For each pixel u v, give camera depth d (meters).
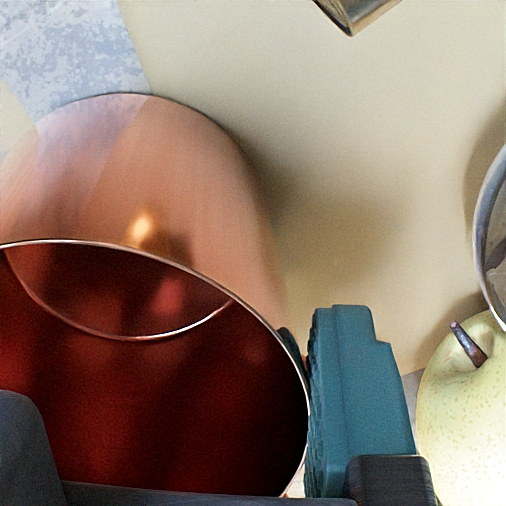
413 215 0.206
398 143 0.193
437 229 0.209
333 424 0.092
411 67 0.182
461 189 0.203
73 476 0.157
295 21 0.173
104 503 0.068
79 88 0.175
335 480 0.085
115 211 0.108
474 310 0.227
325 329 0.113
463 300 0.225
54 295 0.204
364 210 0.203
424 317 0.226
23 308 0.196
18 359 0.179
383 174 0.198
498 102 0.190
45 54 0.169
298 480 0.261
